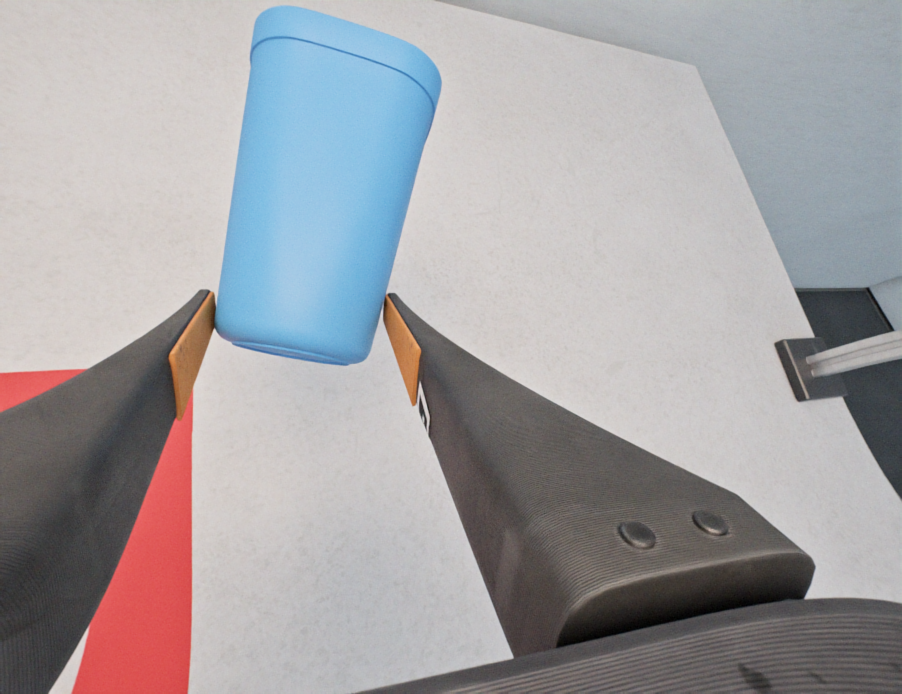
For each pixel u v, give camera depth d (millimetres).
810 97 809
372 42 145
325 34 142
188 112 339
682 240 478
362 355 155
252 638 243
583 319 397
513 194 421
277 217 138
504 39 497
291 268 137
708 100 597
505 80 473
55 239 279
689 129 557
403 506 292
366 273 147
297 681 243
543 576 61
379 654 260
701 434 395
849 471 440
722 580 61
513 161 436
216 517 257
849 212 1271
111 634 226
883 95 853
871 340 413
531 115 468
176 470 258
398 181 152
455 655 273
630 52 574
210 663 234
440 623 276
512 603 69
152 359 101
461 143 421
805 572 65
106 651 224
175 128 331
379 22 441
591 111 503
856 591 390
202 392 277
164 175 316
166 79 343
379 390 313
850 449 451
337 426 296
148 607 233
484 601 289
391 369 322
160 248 298
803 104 822
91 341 267
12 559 54
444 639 274
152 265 293
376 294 153
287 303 137
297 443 285
